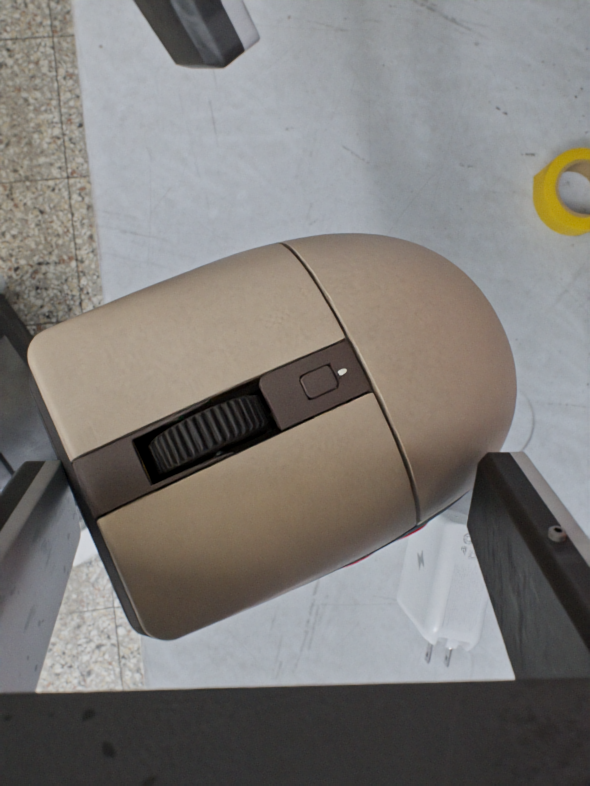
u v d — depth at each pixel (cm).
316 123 46.1
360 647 45.4
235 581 10.4
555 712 5.9
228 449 11.9
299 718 5.8
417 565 42.4
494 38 47.5
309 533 10.8
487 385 12.7
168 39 10.3
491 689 6.1
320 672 45.1
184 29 9.3
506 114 47.4
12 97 132.3
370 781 5.3
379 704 5.9
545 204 45.9
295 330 11.3
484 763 5.5
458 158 47.0
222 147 45.5
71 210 132.8
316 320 11.4
